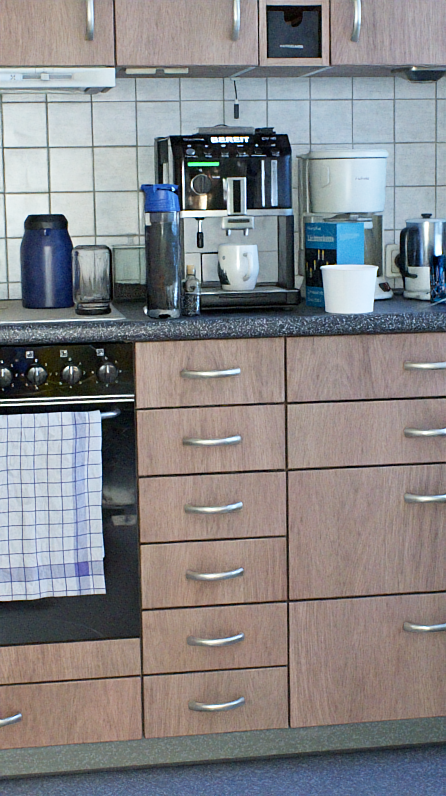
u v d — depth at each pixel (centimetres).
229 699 298.6
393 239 349.8
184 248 309.0
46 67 301.3
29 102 332.2
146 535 291.1
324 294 295.7
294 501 295.0
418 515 299.6
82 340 282.2
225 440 288.2
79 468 281.0
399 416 296.1
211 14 302.9
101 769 306.4
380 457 296.7
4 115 331.5
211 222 309.2
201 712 298.0
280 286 311.4
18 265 336.6
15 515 281.2
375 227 333.1
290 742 312.5
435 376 296.2
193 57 303.5
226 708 295.6
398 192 348.4
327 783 298.7
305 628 299.1
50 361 283.4
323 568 297.9
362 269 290.1
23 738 292.8
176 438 289.4
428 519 300.1
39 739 293.4
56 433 279.7
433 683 305.2
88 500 283.0
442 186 350.0
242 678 298.4
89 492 282.8
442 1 310.2
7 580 282.1
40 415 279.3
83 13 298.8
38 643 291.5
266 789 296.2
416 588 301.7
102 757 306.3
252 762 310.1
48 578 283.6
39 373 280.6
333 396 293.4
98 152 336.1
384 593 300.8
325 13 306.9
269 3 304.9
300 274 339.7
